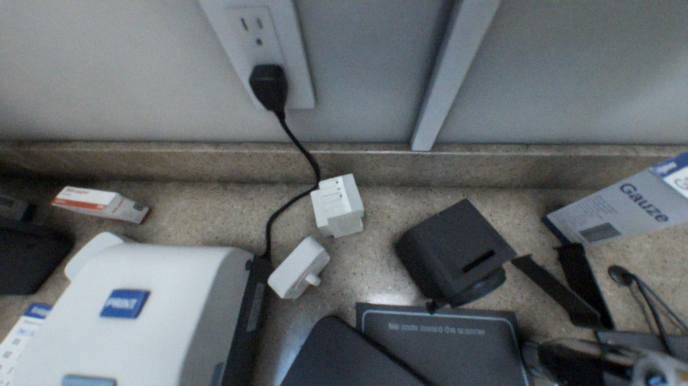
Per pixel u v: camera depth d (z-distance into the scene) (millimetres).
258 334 261
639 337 236
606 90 203
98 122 279
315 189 344
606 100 212
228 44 174
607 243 292
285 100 202
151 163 327
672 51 170
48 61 206
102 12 167
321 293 280
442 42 169
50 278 307
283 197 352
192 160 313
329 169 316
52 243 303
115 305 162
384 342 249
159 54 194
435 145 275
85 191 306
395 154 276
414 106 230
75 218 353
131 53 195
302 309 272
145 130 288
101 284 176
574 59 179
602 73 189
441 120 224
